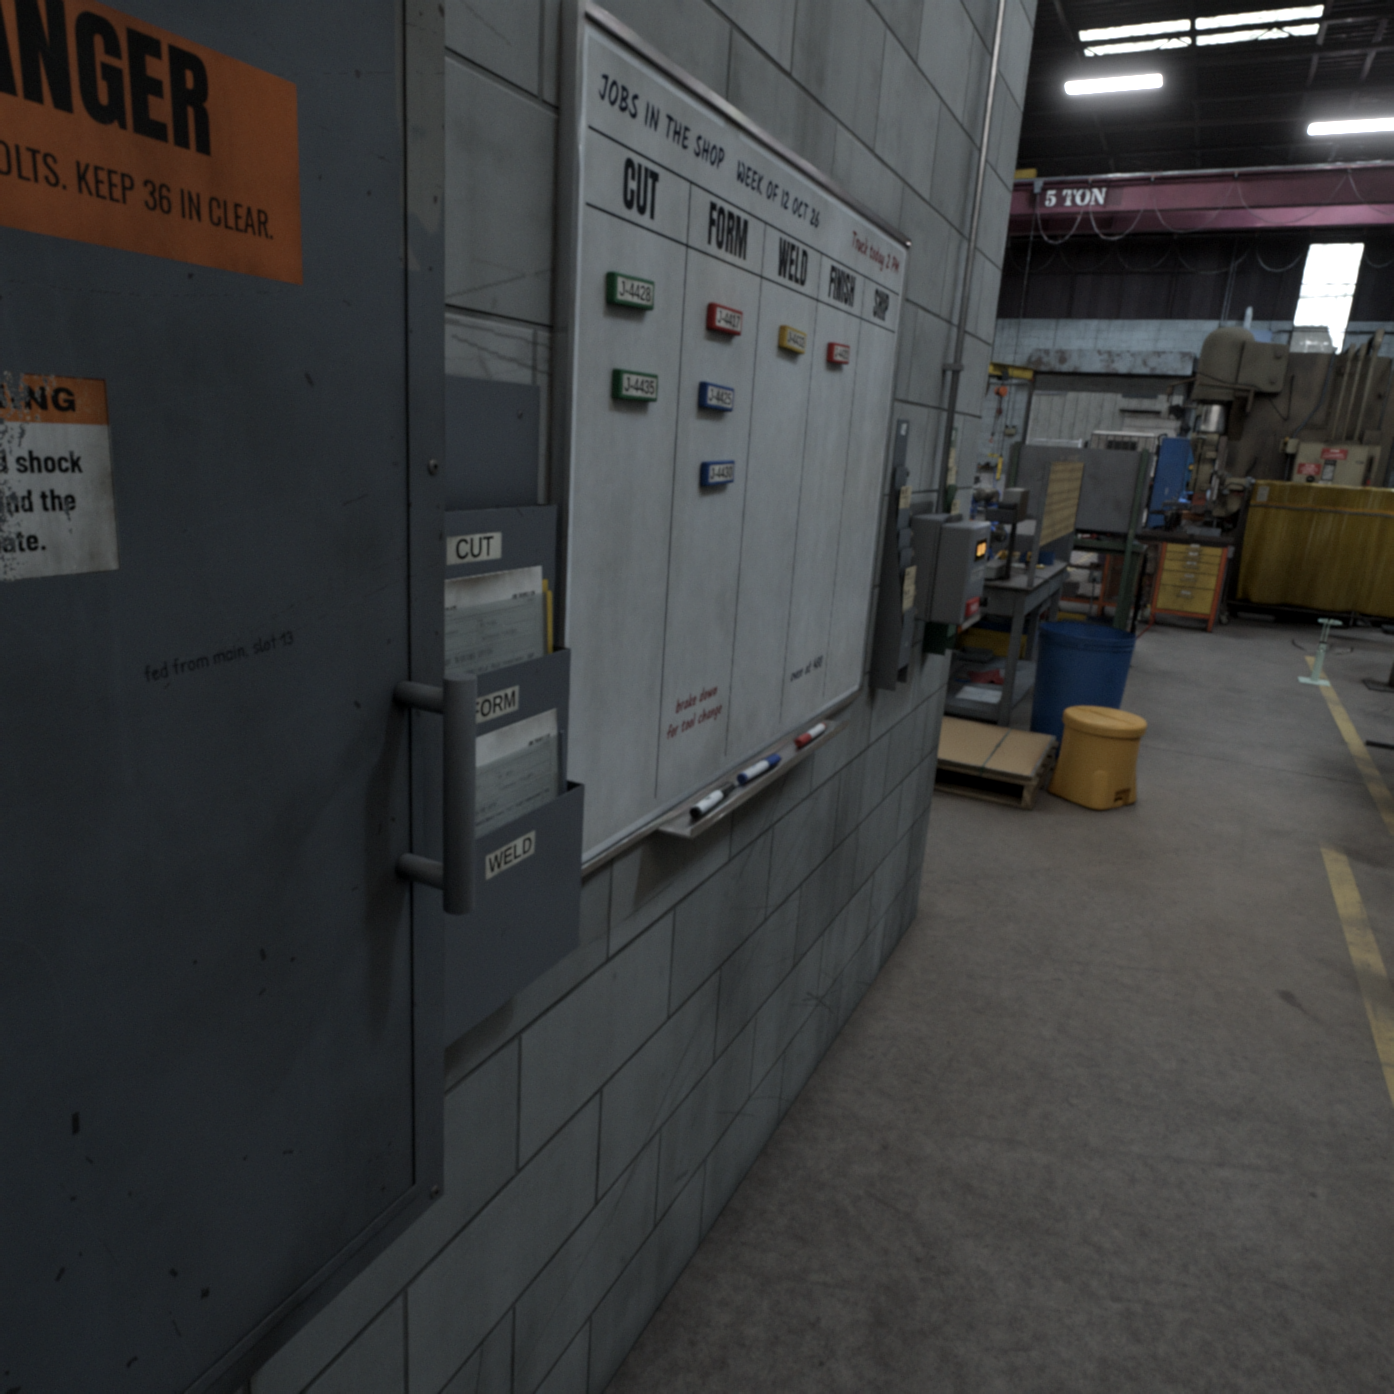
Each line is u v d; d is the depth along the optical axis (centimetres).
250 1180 64.0
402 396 64.3
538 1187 133.1
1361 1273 199.7
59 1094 51.2
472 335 93.5
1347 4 1285.7
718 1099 191.4
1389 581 952.3
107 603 49.0
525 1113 126.7
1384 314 2302.2
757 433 151.5
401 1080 76.2
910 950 316.2
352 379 60.4
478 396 95.2
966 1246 200.2
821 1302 185.0
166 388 49.9
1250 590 1007.7
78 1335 54.6
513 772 101.8
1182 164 2017.6
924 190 210.1
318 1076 68.0
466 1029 98.6
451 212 88.3
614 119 105.2
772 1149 223.9
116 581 49.3
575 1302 149.5
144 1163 56.6
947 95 213.3
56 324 44.7
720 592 149.3
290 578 58.8
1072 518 619.0
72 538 46.9
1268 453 1030.8
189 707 54.2
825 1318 181.7
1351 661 851.0
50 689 47.3
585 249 104.5
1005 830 421.4
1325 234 2290.2
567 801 108.4
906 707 275.0
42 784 47.7
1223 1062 267.4
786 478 164.9
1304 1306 191.0
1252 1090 256.2
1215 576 938.1
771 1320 180.6
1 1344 50.7
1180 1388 172.4
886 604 230.3
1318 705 683.0
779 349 153.5
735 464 146.4
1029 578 506.3
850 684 218.0
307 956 65.2
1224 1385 173.5
